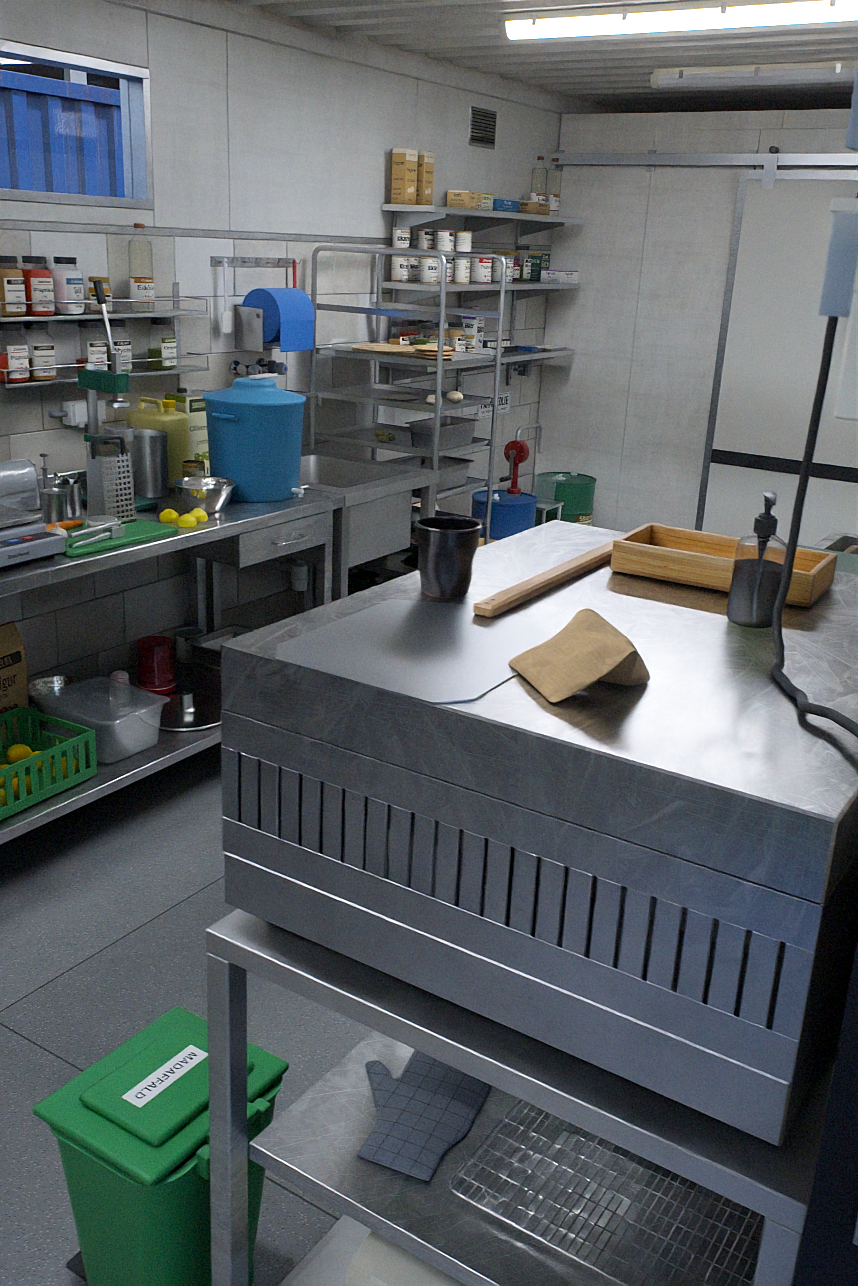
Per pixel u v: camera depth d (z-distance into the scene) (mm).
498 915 1298
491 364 5591
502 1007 1329
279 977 1488
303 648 1413
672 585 1763
